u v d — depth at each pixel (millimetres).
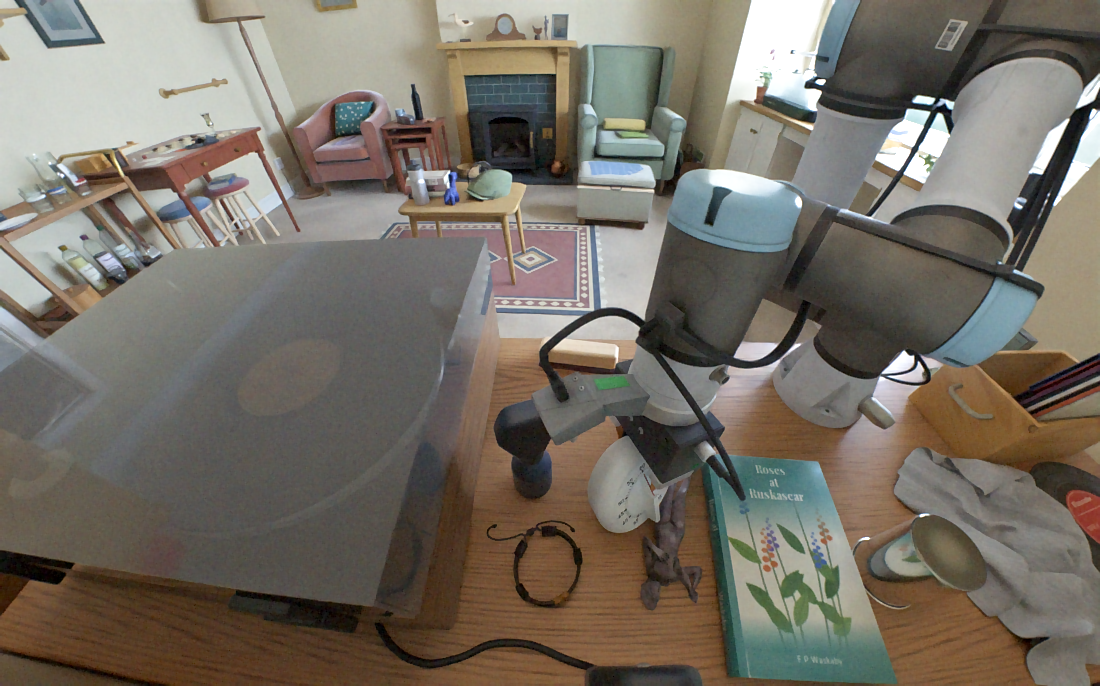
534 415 276
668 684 101
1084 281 599
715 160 2560
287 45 2581
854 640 247
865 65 227
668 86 2558
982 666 244
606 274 1972
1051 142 998
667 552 313
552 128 2982
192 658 254
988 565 282
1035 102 159
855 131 261
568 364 498
